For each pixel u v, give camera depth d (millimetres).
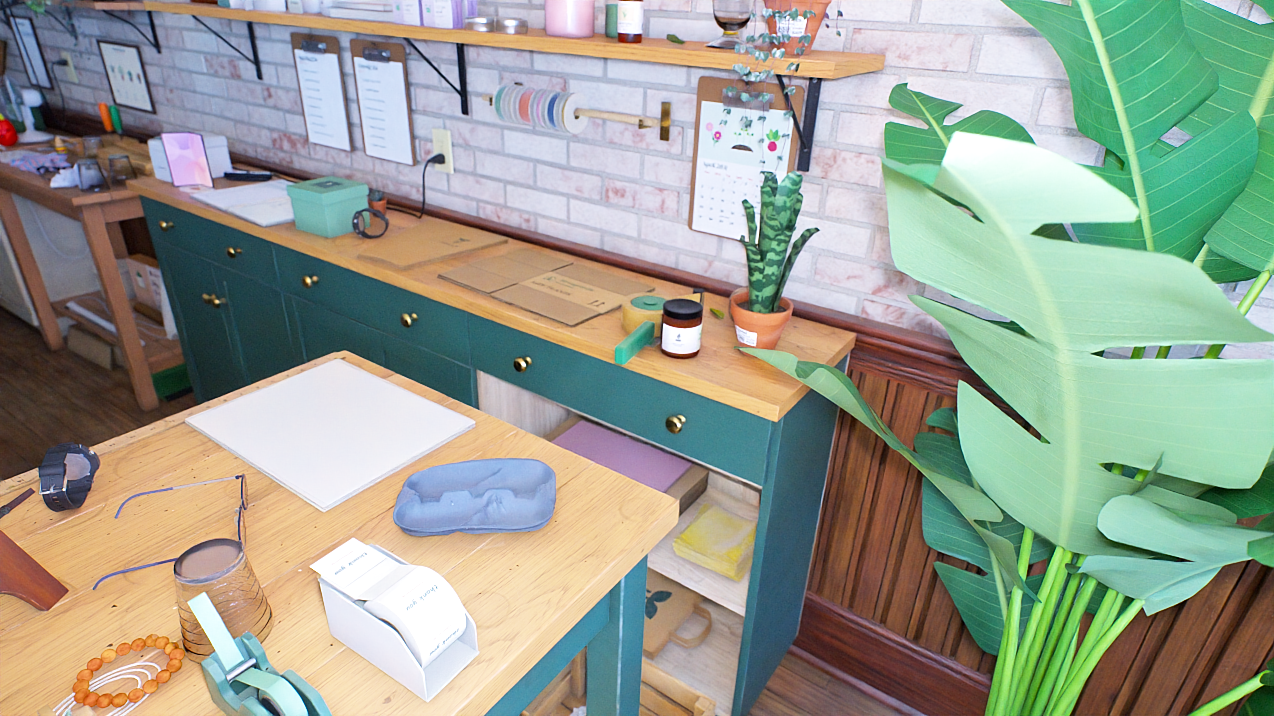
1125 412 613
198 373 2534
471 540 852
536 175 1812
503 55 1736
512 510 890
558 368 1453
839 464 1583
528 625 742
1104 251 431
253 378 2297
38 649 699
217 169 2316
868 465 1541
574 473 977
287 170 2388
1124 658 1372
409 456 987
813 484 1500
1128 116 688
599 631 1000
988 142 385
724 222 1534
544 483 941
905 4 1209
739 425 1240
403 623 639
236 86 2434
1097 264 455
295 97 2269
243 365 2289
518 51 1706
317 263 1831
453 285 1575
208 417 1057
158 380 2954
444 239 1813
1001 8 1137
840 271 1438
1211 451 582
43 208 3089
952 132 924
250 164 2500
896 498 1530
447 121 1923
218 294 2214
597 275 1641
